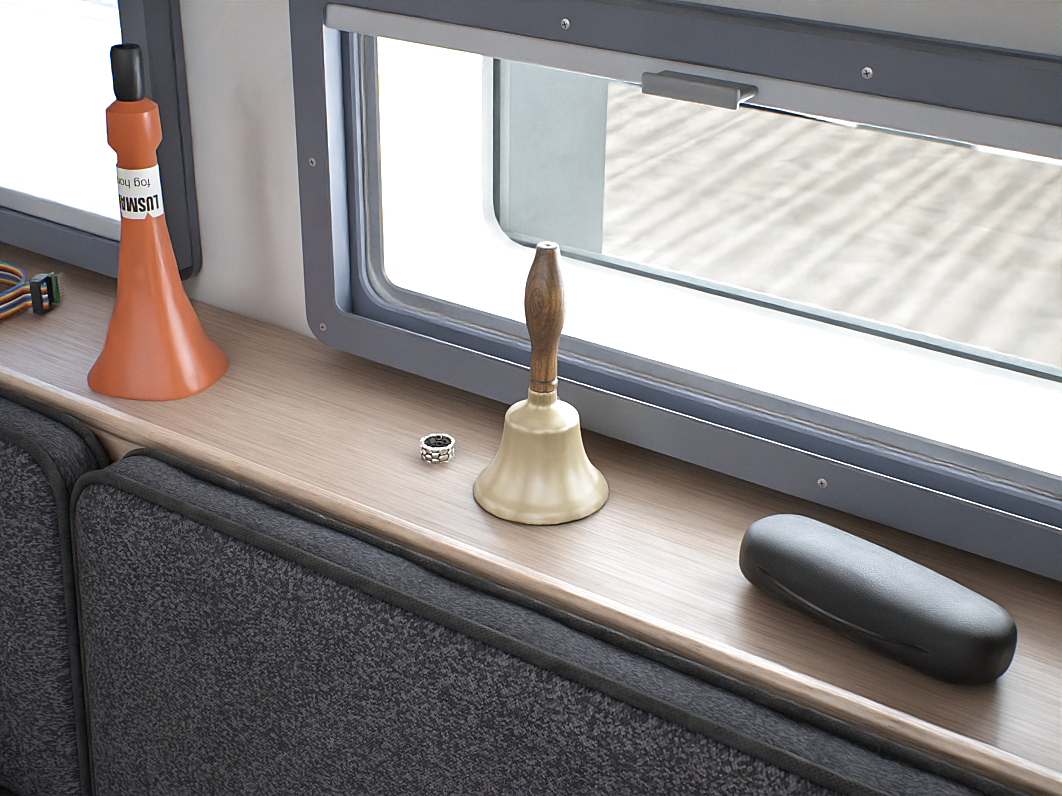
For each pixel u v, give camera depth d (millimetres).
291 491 917
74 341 1139
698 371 971
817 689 744
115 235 1204
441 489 945
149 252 1037
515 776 782
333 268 1070
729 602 836
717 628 813
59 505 968
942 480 881
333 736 854
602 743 746
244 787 916
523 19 903
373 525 884
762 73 826
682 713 727
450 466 971
